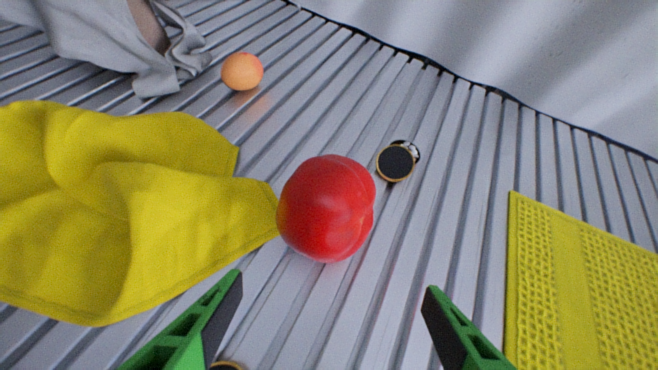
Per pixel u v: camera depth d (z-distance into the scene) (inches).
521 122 14.92
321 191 5.96
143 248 6.74
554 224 10.82
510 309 8.47
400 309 7.99
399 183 10.77
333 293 7.92
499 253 9.71
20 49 11.36
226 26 15.14
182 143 9.81
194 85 11.95
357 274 8.37
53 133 7.37
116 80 11.38
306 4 17.88
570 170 13.12
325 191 5.95
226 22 15.45
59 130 7.43
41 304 6.55
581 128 30.90
